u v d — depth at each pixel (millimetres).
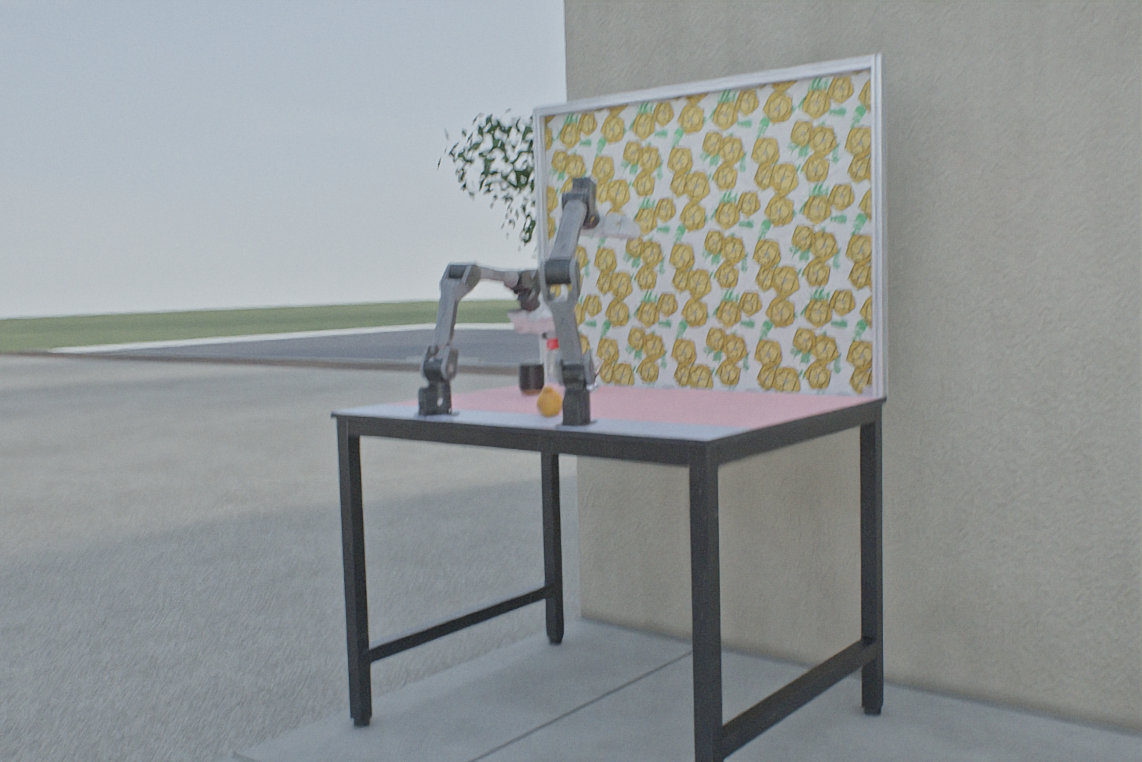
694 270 3558
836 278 3267
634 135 3653
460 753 3080
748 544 3818
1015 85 3153
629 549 4133
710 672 2514
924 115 3320
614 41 3982
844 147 3218
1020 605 3268
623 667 3726
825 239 3278
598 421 2821
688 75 3806
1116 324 3044
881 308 3161
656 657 3815
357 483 3231
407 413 3121
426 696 3515
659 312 3652
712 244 3510
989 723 3180
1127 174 2996
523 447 2795
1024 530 3243
